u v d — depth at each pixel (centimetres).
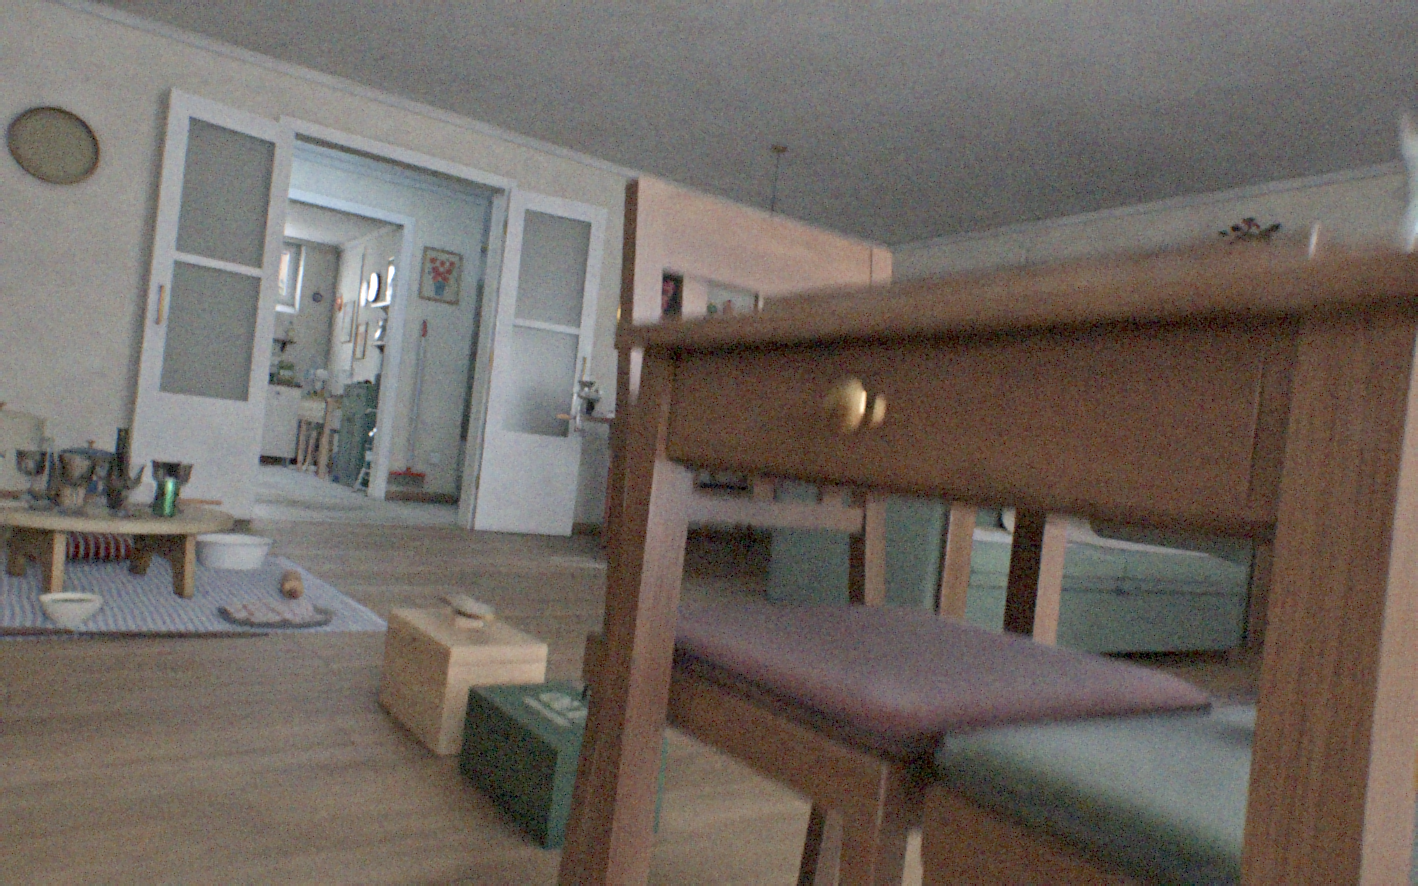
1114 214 607.0
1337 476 38.6
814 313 62.0
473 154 575.4
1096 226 618.0
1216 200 556.3
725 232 109.5
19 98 455.5
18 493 307.8
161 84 485.8
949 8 374.7
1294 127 454.4
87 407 476.6
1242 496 42.0
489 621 210.1
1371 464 37.7
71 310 470.7
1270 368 41.8
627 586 81.6
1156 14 363.3
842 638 87.8
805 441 65.5
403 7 429.4
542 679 192.2
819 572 334.1
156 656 229.4
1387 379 37.6
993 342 53.8
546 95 516.6
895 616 105.1
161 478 296.8
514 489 587.1
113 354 481.2
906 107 477.7
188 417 485.3
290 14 451.8
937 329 54.7
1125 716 80.4
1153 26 372.5
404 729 194.5
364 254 980.9
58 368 469.2
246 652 241.6
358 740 185.2
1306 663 38.9
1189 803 52.2
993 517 409.6
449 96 536.5
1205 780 55.8
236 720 189.5
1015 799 56.3
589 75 481.7
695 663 82.8
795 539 346.3
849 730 67.6
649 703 81.1
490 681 186.1
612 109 525.8
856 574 119.8
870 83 453.2
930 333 56.5
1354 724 37.4
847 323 59.4
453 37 455.4
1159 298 43.2
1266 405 41.8
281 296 1056.1
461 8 423.3
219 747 173.9
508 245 580.0
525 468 589.0
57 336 468.2
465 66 489.6
